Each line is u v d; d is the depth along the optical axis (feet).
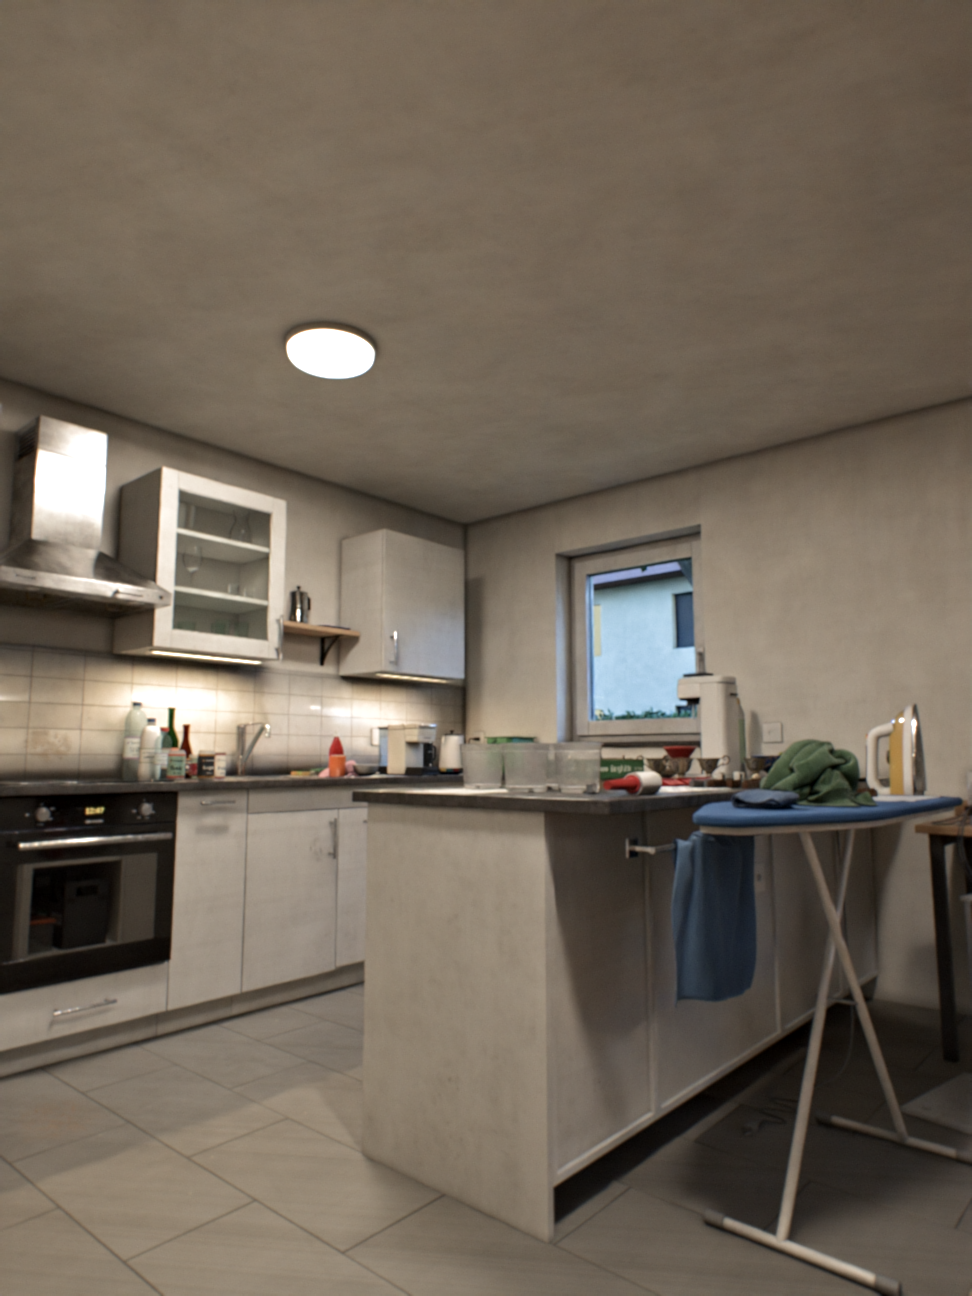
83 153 6.583
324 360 9.485
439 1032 6.316
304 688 13.628
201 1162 6.621
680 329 9.288
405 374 10.373
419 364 10.110
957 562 10.963
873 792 7.226
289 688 13.403
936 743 10.927
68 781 9.244
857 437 11.975
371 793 6.985
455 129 6.333
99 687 11.092
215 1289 5.035
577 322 9.138
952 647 10.908
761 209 7.258
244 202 7.164
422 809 6.659
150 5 5.290
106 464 11.451
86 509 10.414
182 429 12.104
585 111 6.158
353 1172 6.458
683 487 13.781
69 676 10.809
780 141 6.458
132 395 10.970
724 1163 6.597
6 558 9.290
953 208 7.246
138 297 8.639
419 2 5.269
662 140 6.447
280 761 13.158
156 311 8.909
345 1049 9.190
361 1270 5.221
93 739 10.975
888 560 11.537
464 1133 6.062
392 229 7.530
